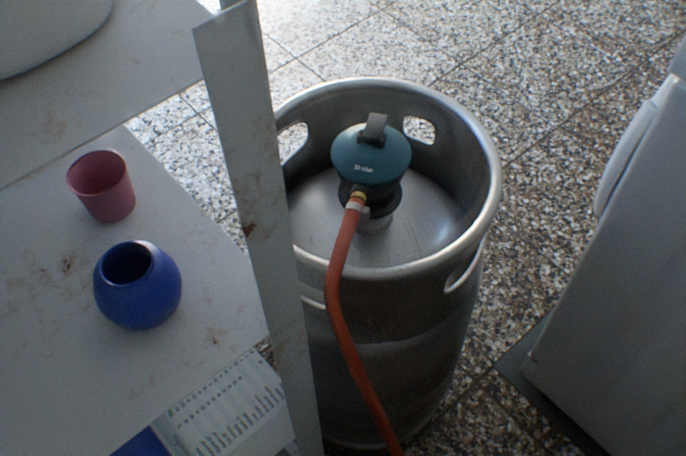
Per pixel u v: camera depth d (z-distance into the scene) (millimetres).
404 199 812
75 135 293
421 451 1102
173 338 544
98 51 326
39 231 611
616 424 1000
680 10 1784
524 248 1337
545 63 1666
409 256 767
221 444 772
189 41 329
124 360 533
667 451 939
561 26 1752
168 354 536
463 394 1160
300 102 775
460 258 666
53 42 311
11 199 634
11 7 287
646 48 1693
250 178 385
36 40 304
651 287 770
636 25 1748
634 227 736
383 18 1787
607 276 821
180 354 535
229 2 322
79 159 599
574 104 1578
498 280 1294
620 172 806
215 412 795
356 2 1831
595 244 805
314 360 817
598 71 1645
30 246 601
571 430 1118
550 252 1331
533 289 1281
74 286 575
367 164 670
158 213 621
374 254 764
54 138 292
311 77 1653
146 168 654
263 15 1805
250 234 424
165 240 602
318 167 903
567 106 1575
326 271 621
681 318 761
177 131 1551
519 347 1210
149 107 303
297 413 715
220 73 315
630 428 975
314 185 841
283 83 1642
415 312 711
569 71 1647
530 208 1397
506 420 1130
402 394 883
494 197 680
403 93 803
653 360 843
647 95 1591
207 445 772
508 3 1815
